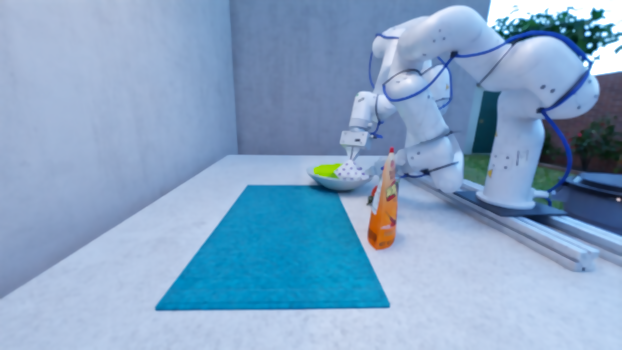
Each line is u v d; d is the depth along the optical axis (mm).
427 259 447
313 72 2051
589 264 418
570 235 518
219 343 275
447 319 314
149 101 873
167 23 990
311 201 724
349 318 312
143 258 431
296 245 477
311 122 2159
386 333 292
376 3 1943
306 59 2022
